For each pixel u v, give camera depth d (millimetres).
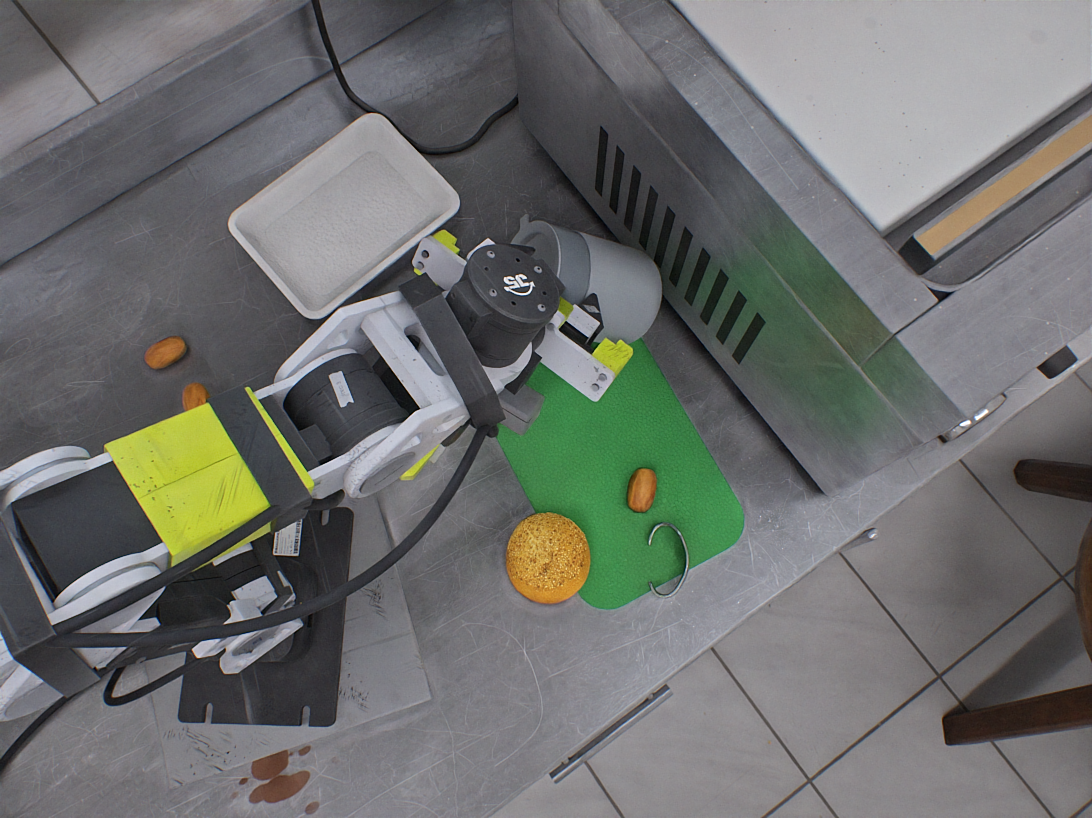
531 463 804
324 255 867
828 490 763
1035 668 1607
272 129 910
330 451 480
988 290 537
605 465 803
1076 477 1508
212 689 740
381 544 780
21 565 384
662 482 797
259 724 732
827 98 600
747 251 630
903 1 620
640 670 757
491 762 739
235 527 439
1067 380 1754
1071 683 1599
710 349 807
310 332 848
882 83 603
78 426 826
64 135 797
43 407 832
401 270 864
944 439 635
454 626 770
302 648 725
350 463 481
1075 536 1670
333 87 922
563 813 1554
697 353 835
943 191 592
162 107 831
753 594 773
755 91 604
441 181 866
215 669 744
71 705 758
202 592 564
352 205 881
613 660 760
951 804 1547
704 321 778
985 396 519
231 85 860
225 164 899
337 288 856
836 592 1649
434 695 755
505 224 876
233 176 896
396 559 447
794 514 792
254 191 891
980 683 1601
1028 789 1552
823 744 1577
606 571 777
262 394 479
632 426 812
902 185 581
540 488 798
